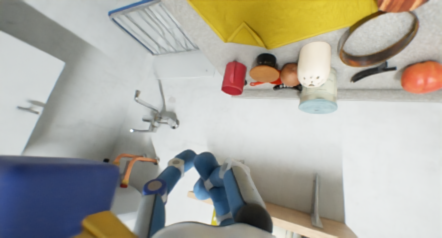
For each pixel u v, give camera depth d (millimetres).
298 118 706
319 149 643
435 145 525
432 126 541
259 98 791
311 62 446
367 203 546
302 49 482
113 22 926
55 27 805
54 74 692
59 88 834
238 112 822
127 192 696
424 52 426
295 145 680
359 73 538
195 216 752
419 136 545
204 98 928
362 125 613
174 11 455
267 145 722
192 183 805
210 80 949
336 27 405
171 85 1058
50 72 681
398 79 540
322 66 438
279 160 686
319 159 633
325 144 640
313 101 523
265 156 712
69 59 860
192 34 527
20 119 620
